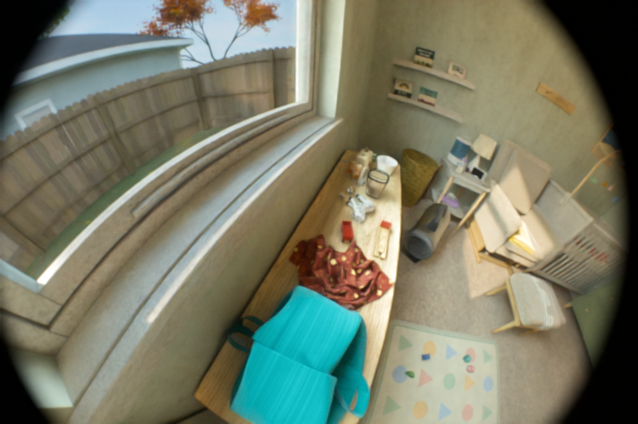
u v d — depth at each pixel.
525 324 0.502
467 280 1.067
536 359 0.479
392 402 0.584
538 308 0.474
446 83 0.964
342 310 0.314
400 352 0.776
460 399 0.504
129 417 0.103
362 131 1.678
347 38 0.457
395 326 0.890
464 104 0.994
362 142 1.766
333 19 0.371
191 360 0.255
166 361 0.190
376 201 0.728
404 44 0.904
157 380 0.168
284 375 0.208
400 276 1.136
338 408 0.220
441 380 0.615
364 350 0.297
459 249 1.289
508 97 0.712
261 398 0.185
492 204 1.027
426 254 1.046
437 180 1.625
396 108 1.353
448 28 0.638
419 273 1.145
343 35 0.415
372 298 0.442
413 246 1.099
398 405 0.567
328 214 0.664
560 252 0.565
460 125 1.135
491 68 0.659
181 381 0.227
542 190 0.860
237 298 0.390
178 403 0.216
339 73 0.523
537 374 0.405
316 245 0.517
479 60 0.677
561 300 0.703
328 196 0.737
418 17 0.686
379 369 0.725
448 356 0.705
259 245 0.424
